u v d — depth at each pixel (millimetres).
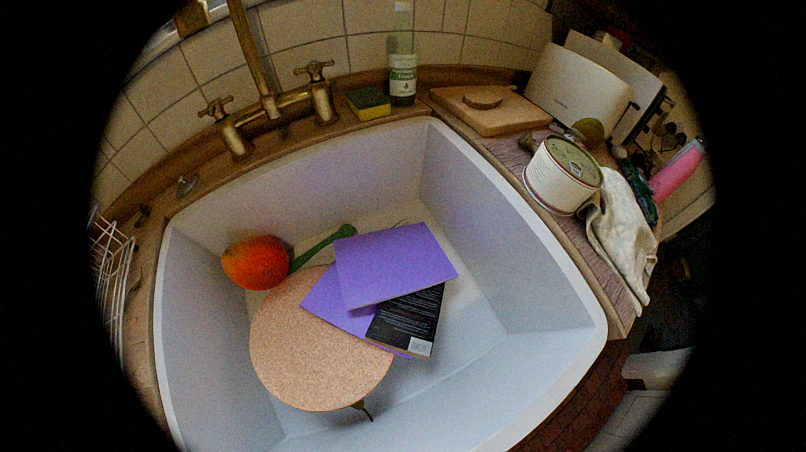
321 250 446
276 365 242
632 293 152
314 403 209
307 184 331
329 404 212
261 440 165
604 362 730
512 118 316
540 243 215
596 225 188
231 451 104
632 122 264
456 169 329
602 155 332
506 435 105
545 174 204
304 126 318
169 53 104
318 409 203
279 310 321
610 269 176
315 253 413
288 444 191
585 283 181
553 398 118
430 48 346
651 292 931
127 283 132
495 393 176
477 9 277
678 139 248
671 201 368
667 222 398
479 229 334
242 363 252
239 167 263
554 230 217
